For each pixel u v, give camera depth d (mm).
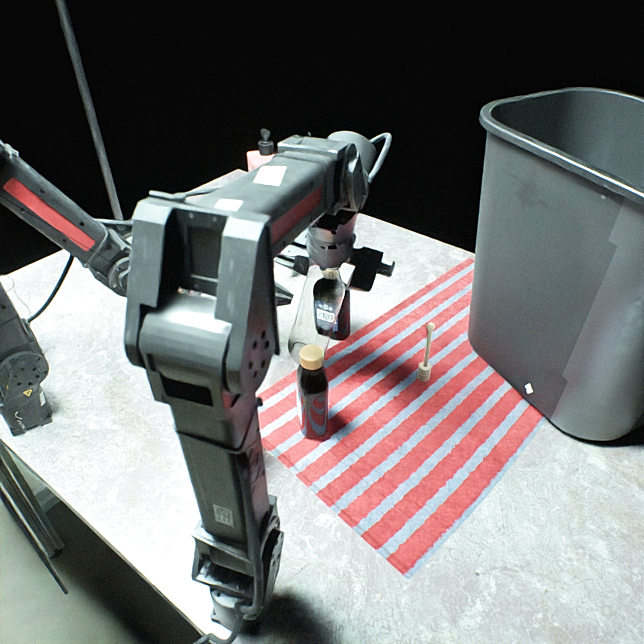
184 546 642
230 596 543
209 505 465
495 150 681
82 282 1057
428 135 1162
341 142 520
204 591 602
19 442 758
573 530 661
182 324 343
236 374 336
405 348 911
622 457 745
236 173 1448
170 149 1801
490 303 800
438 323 963
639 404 692
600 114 778
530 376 776
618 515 677
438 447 753
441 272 1091
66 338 929
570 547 644
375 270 693
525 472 725
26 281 1058
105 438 765
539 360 747
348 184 523
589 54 897
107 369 871
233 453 393
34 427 773
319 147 515
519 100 732
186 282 364
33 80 2142
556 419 759
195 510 679
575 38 899
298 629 572
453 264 1114
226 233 322
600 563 629
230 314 330
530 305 724
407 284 1058
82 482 709
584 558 634
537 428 780
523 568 624
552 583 611
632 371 642
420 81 1113
